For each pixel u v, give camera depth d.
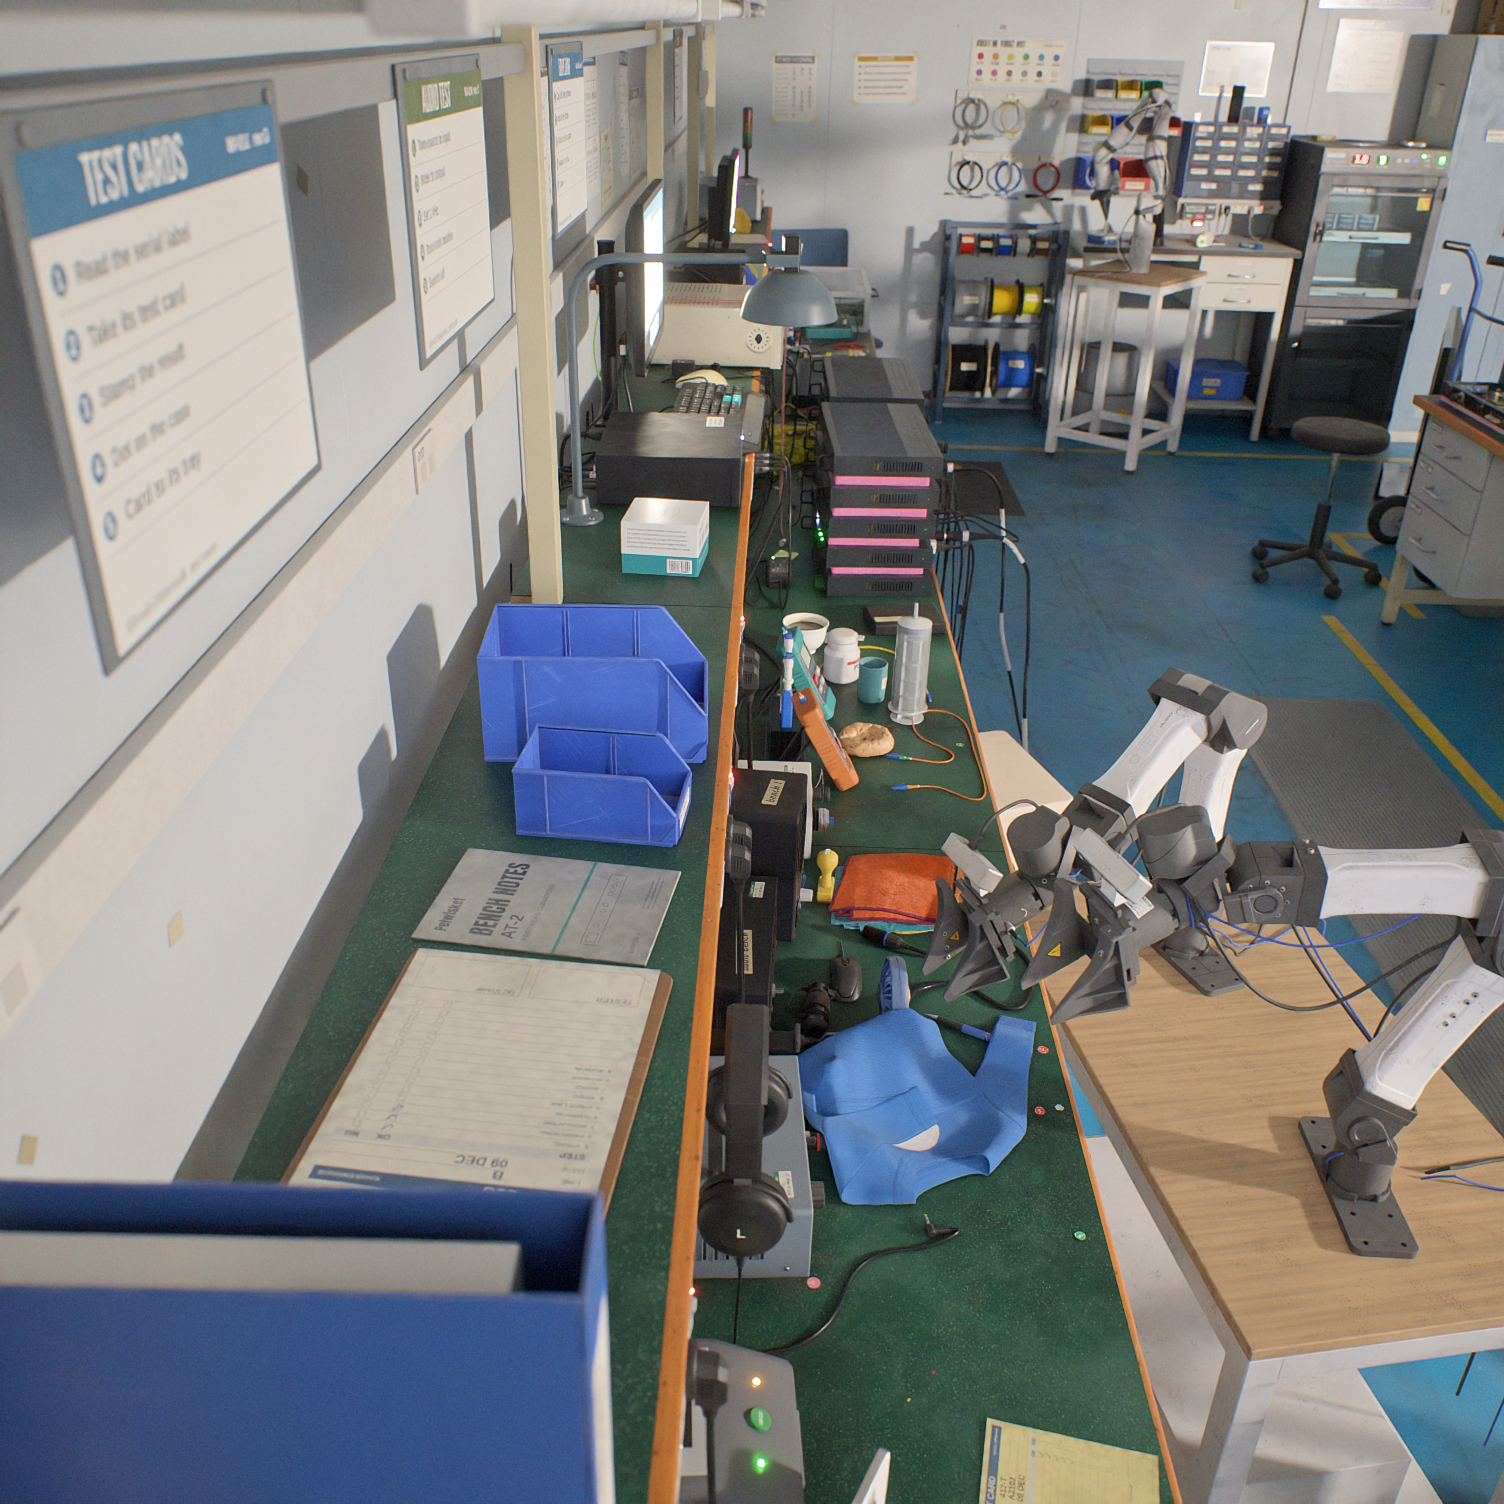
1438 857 1.338
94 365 0.591
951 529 5.508
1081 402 6.791
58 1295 0.488
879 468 2.849
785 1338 1.299
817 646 2.676
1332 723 4.040
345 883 1.342
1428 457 4.378
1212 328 7.035
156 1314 0.492
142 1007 0.907
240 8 1.017
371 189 1.356
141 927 0.902
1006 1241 1.408
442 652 1.714
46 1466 0.533
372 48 1.345
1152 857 1.368
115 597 0.616
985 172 6.713
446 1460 0.530
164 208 0.653
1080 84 6.523
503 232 2.010
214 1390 0.511
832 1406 1.236
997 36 6.433
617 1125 1.004
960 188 6.750
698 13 1.410
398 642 1.508
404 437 1.491
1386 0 6.329
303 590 1.142
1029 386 6.954
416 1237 0.543
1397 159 6.151
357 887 1.383
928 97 6.564
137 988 0.898
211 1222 0.539
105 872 0.812
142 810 0.858
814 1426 1.218
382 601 1.440
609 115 3.189
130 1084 0.893
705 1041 1.094
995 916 1.583
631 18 0.868
